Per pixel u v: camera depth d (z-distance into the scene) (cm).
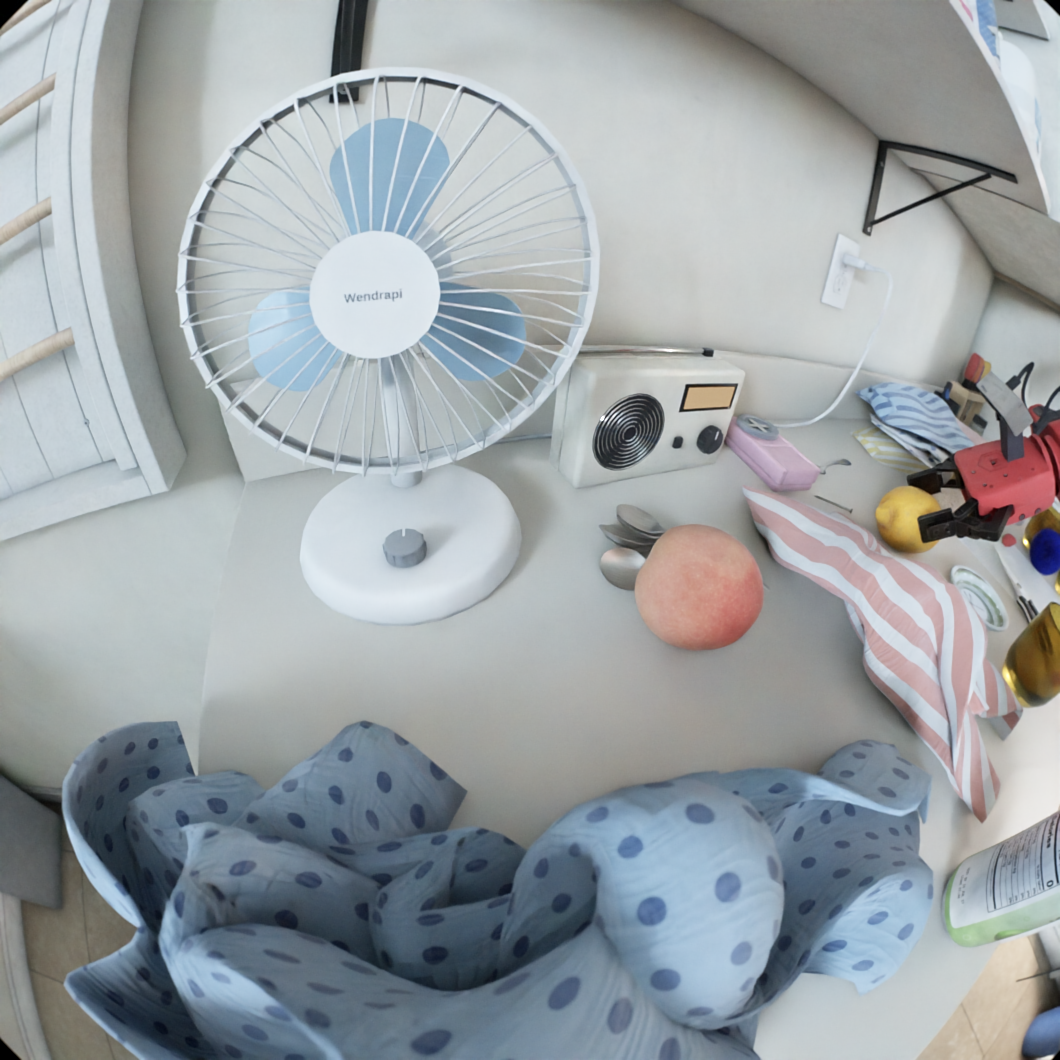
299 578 28.1
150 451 26.0
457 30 17.8
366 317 16.7
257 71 14.7
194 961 5.1
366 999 5.8
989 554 38.4
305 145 21.2
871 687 23.9
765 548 35.0
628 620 28.0
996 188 21.5
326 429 36.6
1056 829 6.0
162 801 11.4
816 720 22.2
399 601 25.1
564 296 38.5
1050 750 16.1
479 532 29.8
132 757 13.8
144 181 16.3
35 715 40.0
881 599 22.2
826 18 11.6
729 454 47.9
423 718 21.6
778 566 33.3
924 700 19.7
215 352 29.0
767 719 22.5
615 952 7.8
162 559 38.5
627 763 20.4
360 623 25.9
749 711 22.9
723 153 31.4
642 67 23.4
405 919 10.7
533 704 22.9
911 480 36.1
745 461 46.1
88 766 10.2
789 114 28.4
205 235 22.3
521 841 17.0
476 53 19.9
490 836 14.1
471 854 13.7
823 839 14.7
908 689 20.4
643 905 8.3
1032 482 21.0
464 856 13.5
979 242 47.3
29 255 12.7
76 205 11.4
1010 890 6.6
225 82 14.1
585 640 26.5
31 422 21.0
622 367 33.0
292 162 21.7
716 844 9.3
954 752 16.5
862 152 32.6
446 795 17.7
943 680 19.2
